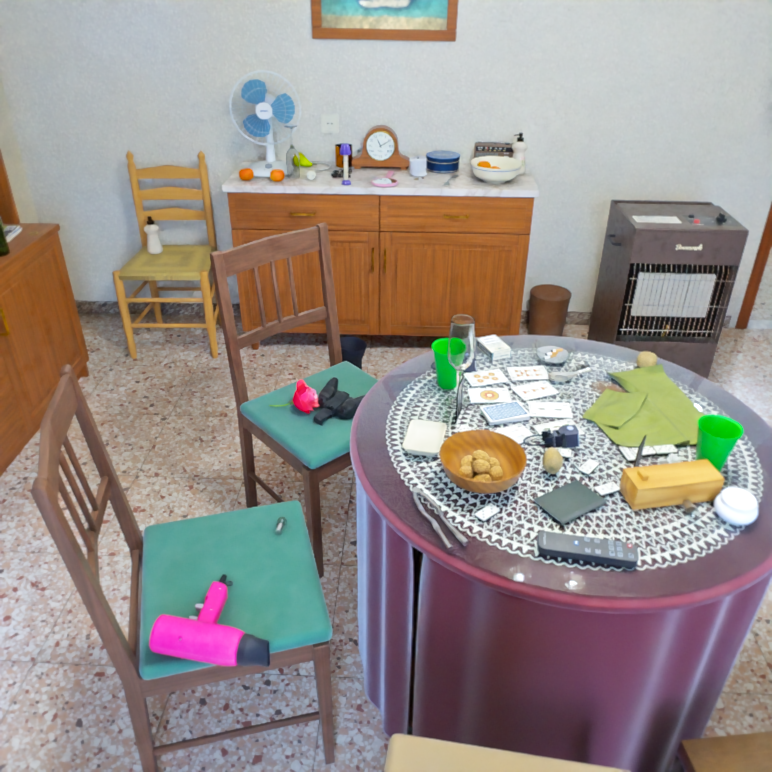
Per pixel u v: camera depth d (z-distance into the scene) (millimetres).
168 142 3251
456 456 1408
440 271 3076
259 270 3116
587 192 3277
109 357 3317
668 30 2906
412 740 1208
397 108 3124
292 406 2111
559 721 1338
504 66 3011
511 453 1394
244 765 1637
